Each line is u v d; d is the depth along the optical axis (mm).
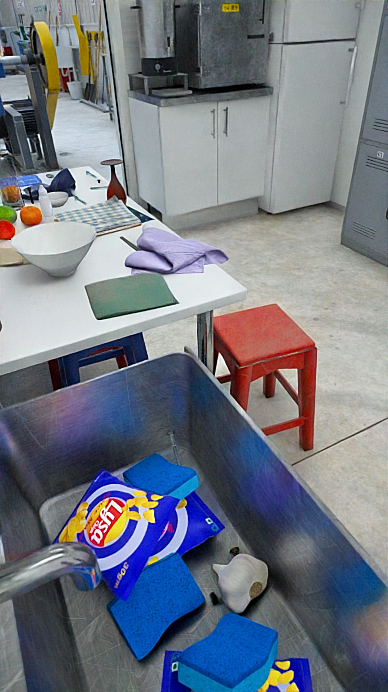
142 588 505
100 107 7488
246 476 564
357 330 2069
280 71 2721
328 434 1560
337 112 3004
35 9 10701
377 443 1521
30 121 4716
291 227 3106
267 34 2648
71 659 483
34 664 362
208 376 601
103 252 1105
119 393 636
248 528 592
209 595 541
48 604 487
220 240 2958
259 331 1308
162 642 508
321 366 1864
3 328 839
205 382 613
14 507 524
